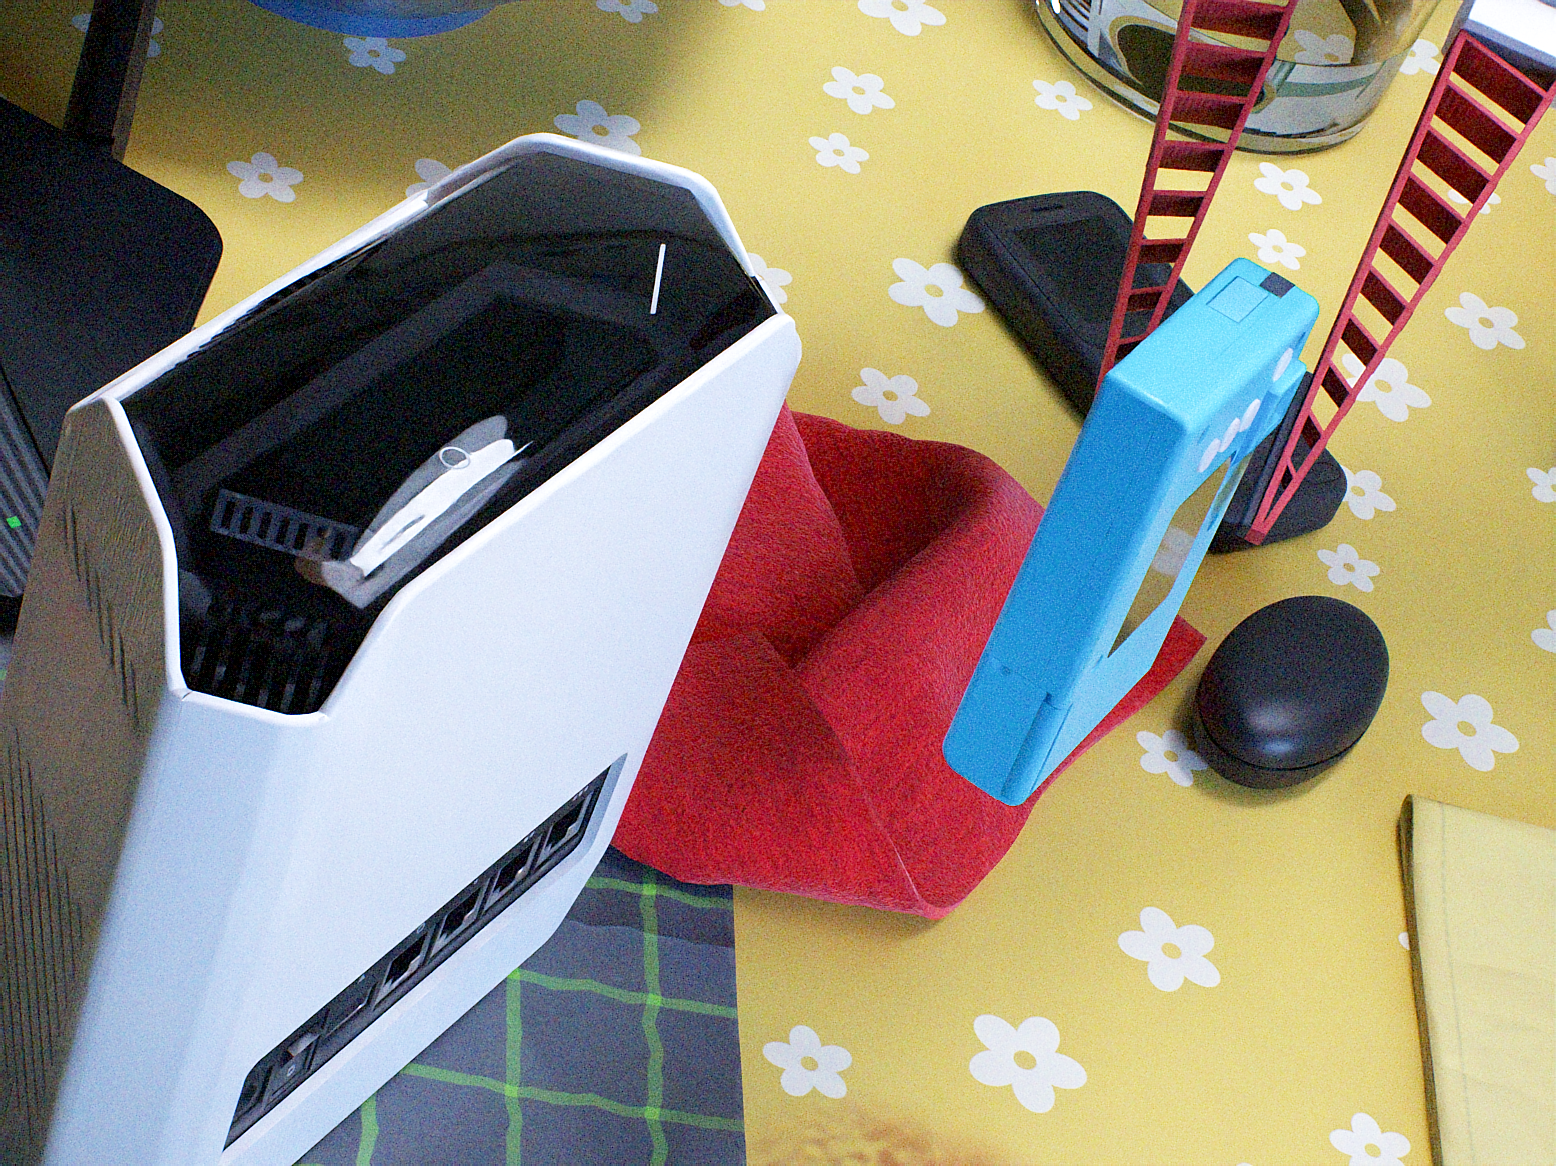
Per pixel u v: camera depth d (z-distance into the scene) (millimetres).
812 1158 791
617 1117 782
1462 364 1066
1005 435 982
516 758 714
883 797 859
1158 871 883
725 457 713
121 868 639
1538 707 967
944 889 852
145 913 644
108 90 918
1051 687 684
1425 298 1084
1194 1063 842
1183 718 924
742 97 1056
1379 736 941
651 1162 776
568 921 817
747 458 725
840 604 884
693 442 692
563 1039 793
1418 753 940
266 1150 726
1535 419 1058
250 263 943
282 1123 724
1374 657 923
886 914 847
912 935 845
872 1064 814
